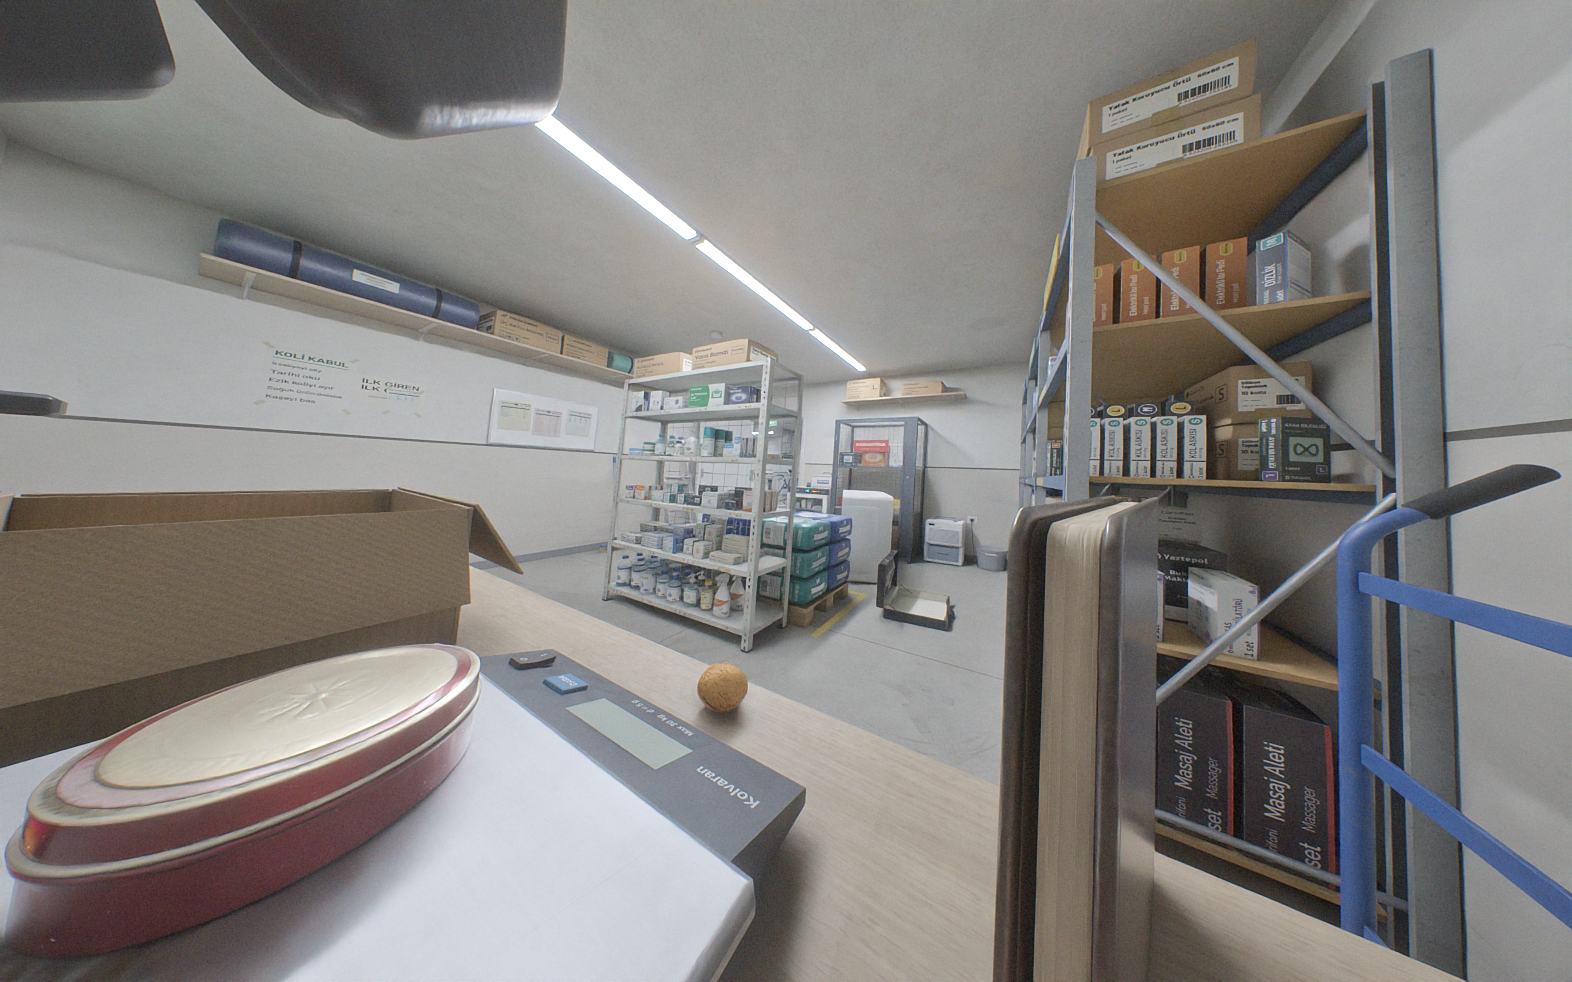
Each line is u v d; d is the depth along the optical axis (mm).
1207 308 753
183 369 1655
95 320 1493
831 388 4439
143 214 1568
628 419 3617
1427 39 638
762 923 145
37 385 1407
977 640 1806
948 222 1592
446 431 2441
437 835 130
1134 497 184
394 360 2224
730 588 1961
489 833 131
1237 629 694
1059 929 66
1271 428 762
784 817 171
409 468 2295
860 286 2165
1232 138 807
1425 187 619
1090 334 835
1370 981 135
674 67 1017
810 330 2788
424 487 2357
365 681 156
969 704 1292
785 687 1349
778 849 173
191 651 217
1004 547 3374
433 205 1616
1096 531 70
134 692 223
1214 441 930
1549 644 315
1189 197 908
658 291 2329
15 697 178
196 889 102
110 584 207
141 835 98
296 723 131
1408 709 583
